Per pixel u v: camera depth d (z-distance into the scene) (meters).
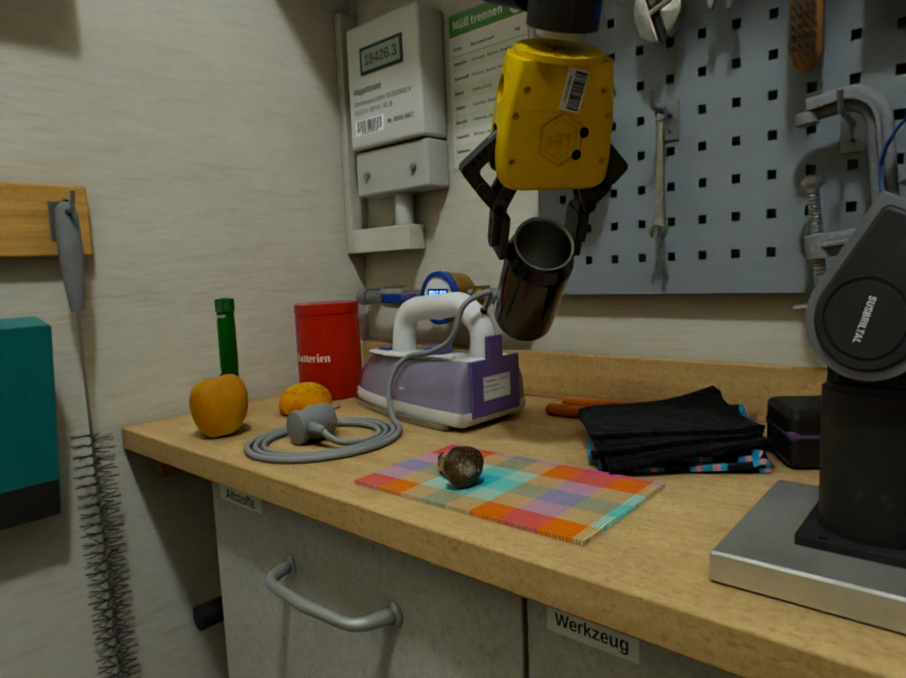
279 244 1.047
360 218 1.150
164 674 0.934
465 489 0.552
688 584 0.380
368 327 1.196
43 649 0.815
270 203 1.031
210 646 0.986
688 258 0.766
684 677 0.387
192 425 0.860
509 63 0.518
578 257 0.865
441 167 1.008
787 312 0.717
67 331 0.820
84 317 0.834
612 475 0.568
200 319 0.952
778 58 0.678
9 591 0.785
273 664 0.719
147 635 0.913
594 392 0.873
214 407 0.764
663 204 0.744
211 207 0.957
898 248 0.329
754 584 0.364
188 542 0.952
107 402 0.859
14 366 0.717
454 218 1.028
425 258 1.080
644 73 0.776
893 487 0.353
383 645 0.581
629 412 0.664
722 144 0.725
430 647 0.539
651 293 0.802
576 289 0.872
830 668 0.307
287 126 1.048
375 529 0.527
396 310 1.141
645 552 0.424
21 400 0.729
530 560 0.423
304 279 1.087
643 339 0.836
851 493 0.367
